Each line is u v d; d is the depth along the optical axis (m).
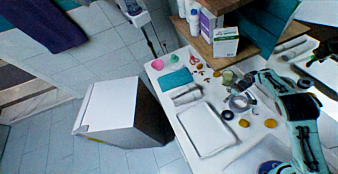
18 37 1.576
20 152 2.166
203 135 0.910
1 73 3.252
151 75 1.262
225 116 0.949
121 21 1.770
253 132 0.871
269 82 0.499
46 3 1.373
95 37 1.808
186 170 1.621
